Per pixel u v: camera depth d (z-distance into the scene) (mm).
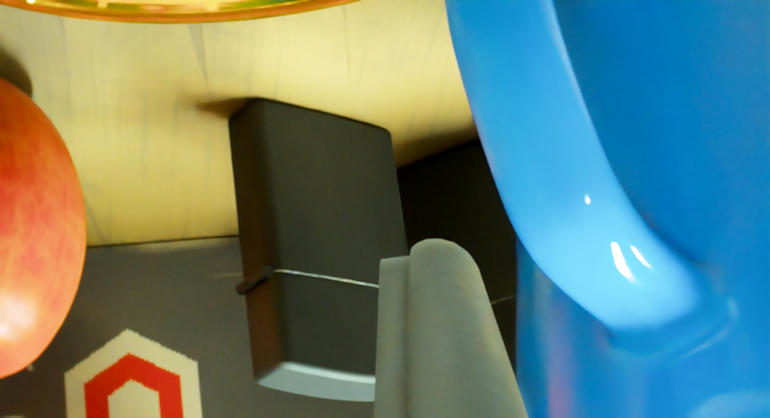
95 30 343
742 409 253
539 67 239
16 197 326
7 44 344
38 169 333
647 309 254
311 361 356
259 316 360
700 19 290
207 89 370
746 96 280
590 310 256
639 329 259
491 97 241
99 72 358
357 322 368
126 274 432
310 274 365
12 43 344
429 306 58
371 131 392
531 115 239
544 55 239
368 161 388
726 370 257
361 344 366
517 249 309
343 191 380
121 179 403
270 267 361
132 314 428
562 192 240
